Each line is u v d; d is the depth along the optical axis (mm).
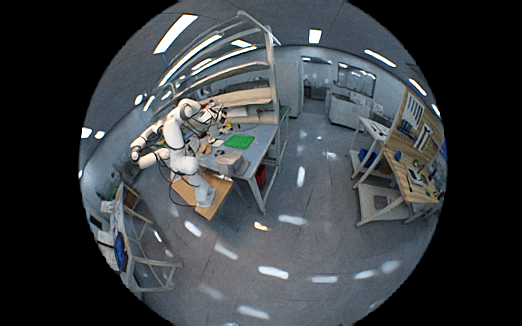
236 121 1198
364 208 784
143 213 1131
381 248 420
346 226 865
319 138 2124
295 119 2920
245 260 804
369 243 577
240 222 1135
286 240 930
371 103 1726
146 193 1536
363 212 761
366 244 591
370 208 752
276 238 962
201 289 449
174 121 410
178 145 457
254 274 679
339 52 1157
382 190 827
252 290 528
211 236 1007
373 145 779
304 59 3250
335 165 1544
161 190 1581
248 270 716
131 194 1140
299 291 461
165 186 1653
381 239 510
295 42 1343
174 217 1168
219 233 1039
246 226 1095
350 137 2072
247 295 475
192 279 530
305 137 2192
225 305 329
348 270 464
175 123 417
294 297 412
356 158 1327
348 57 1130
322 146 1922
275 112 940
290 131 2428
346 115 2119
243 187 1493
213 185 823
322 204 1149
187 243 902
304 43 1320
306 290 452
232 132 1037
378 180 1128
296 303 341
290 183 1445
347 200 1093
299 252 807
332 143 1960
